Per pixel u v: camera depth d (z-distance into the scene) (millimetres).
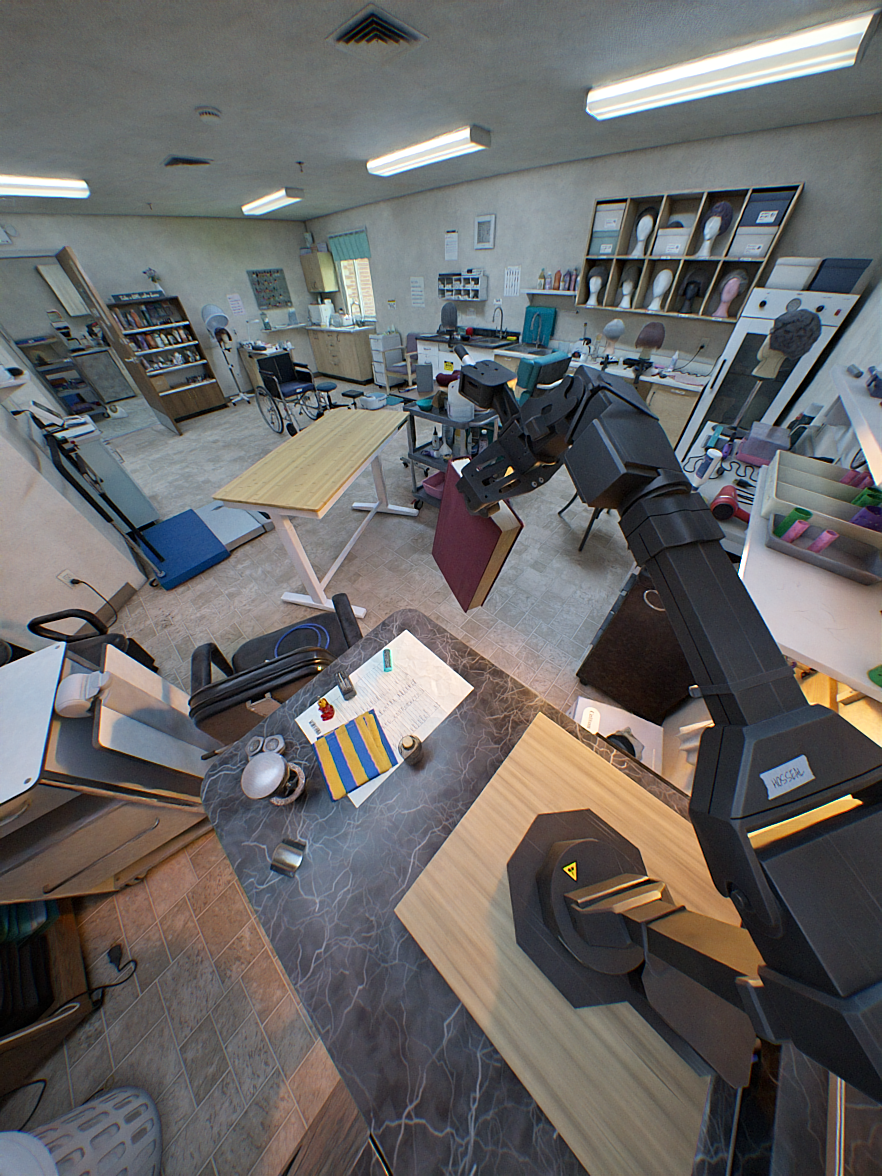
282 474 1501
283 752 536
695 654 157
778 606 511
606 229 2465
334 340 5266
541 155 2388
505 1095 291
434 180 3027
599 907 277
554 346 3518
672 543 166
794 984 97
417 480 3042
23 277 4566
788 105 1537
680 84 1301
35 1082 699
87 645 1323
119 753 685
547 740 546
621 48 1198
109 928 960
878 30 1027
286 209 3912
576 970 344
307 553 2338
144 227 3560
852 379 576
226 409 4965
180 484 3186
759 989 118
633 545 190
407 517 2620
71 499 1750
